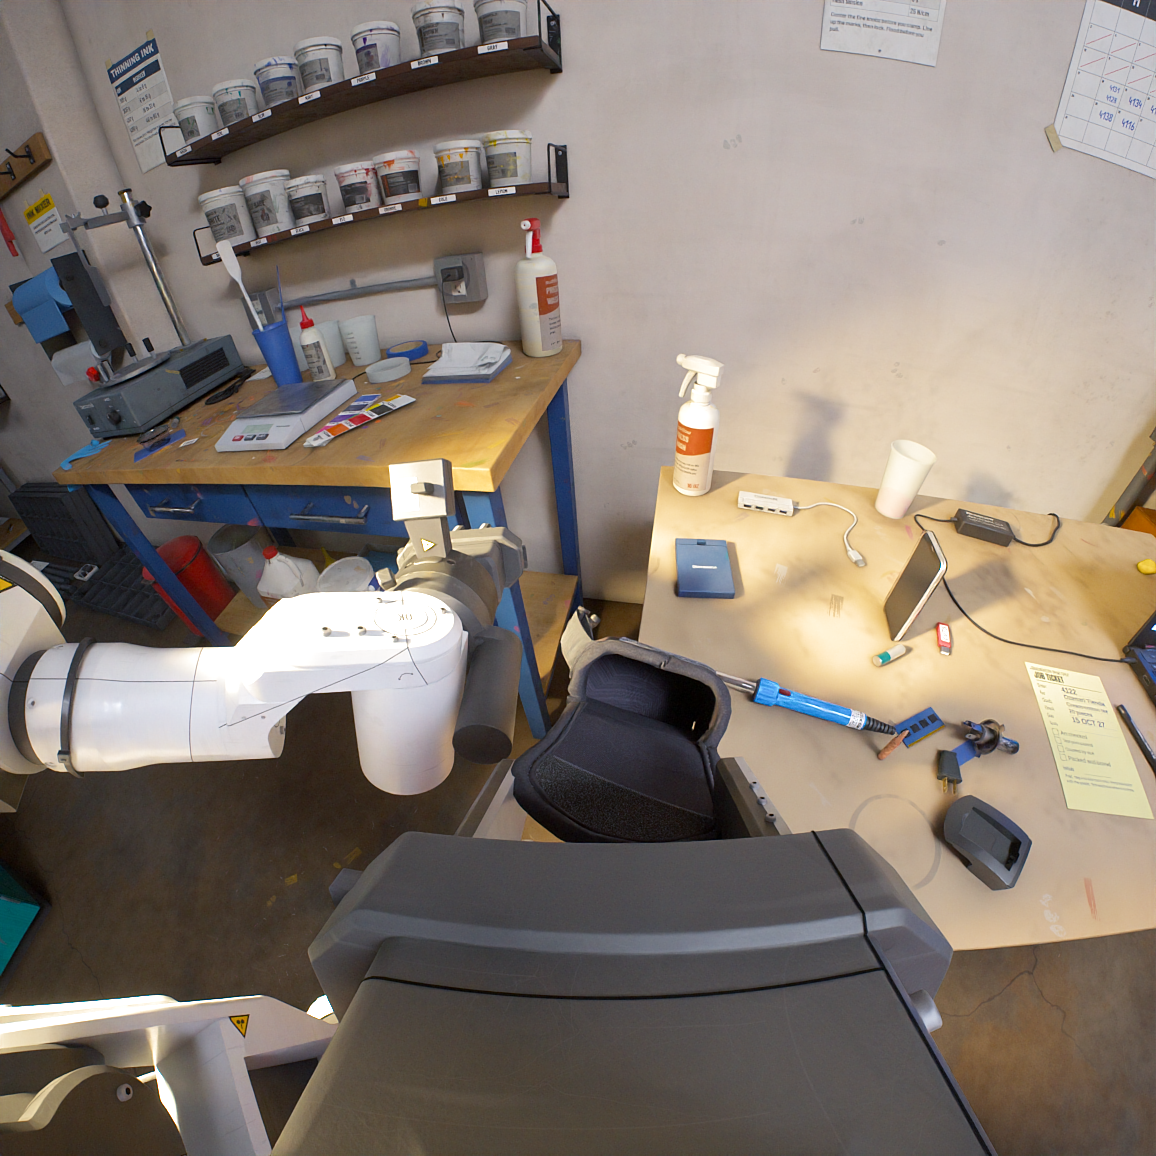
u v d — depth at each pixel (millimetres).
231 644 1375
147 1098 112
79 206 689
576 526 1332
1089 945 671
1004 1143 447
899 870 348
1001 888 306
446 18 491
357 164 686
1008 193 579
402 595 256
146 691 174
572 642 215
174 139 701
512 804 125
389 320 1028
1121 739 395
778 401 1016
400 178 694
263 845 997
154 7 483
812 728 469
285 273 955
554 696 1349
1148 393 719
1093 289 632
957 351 822
